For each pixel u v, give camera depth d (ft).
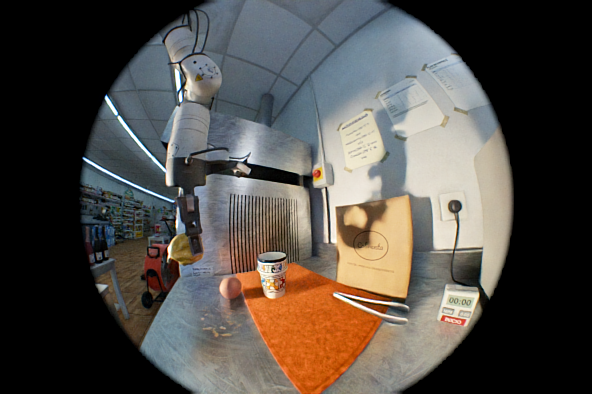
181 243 0.450
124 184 7.655
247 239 1.481
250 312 0.628
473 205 0.411
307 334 0.441
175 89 2.064
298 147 2.300
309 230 2.143
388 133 1.222
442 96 0.492
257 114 4.526
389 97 1.098
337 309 0.638
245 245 1.448
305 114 2.910
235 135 1.555
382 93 1.172
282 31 1.323
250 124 1.726
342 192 1.887
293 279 1.180
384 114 1.225
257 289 0.944
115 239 3.698
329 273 1.300
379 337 0.317
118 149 2.619
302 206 2.128
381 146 1.324
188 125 0.406
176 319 0.335
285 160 2.056
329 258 1.783
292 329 0.485
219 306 0.620
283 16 0.893
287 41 1.635
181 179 0.428
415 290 0.568
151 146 4.260
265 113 3.305
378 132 1.340
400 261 0.627
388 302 0.533
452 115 0.473
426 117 0.753
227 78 2.528
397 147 1.141
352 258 0.990
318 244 2.024
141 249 5.536
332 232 1.997
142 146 3.626
